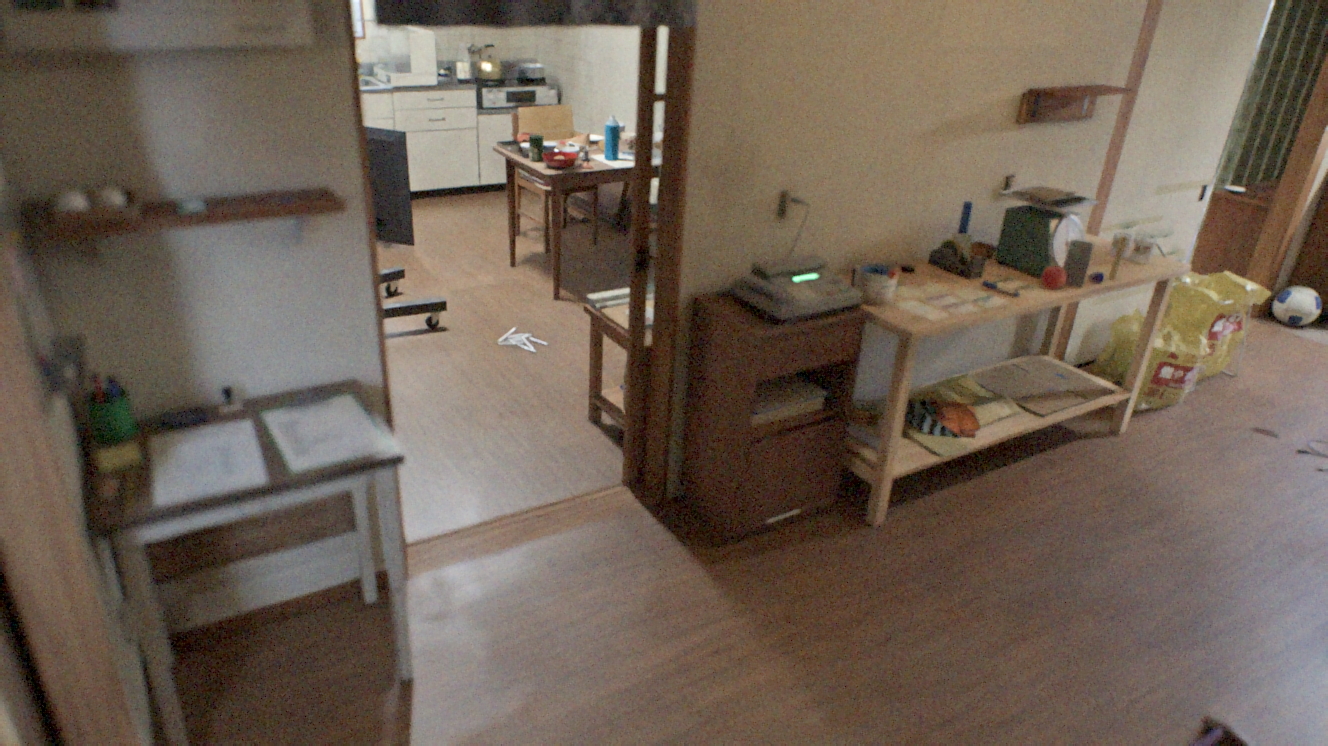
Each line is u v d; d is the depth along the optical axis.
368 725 2.222
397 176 5.327
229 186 2.021
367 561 2.549
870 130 2.980
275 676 2.353
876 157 3.045
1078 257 3.122
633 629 2.575
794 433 2.867
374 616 2.575
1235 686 2.478
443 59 6.784
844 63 2.807
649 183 2.771
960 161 3.277
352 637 2.495
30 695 1.654
